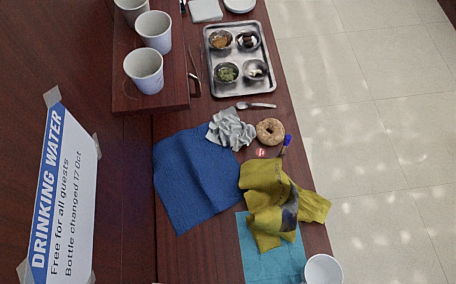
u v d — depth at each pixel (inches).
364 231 67.70
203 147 38.06
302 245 32.91
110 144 22.46
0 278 9.94
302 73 86.77
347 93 83.65
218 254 32.63
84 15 20.43
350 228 68.02
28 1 13.68
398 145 76.68
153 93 23.97
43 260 12.32
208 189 34.69
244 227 33.81
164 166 36.57
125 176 25.26
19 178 11.52
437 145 76.56
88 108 19.11
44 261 12.38
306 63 88.31
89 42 20.73
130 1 26.81
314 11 97.38
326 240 33.11
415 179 72.77
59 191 14.23
